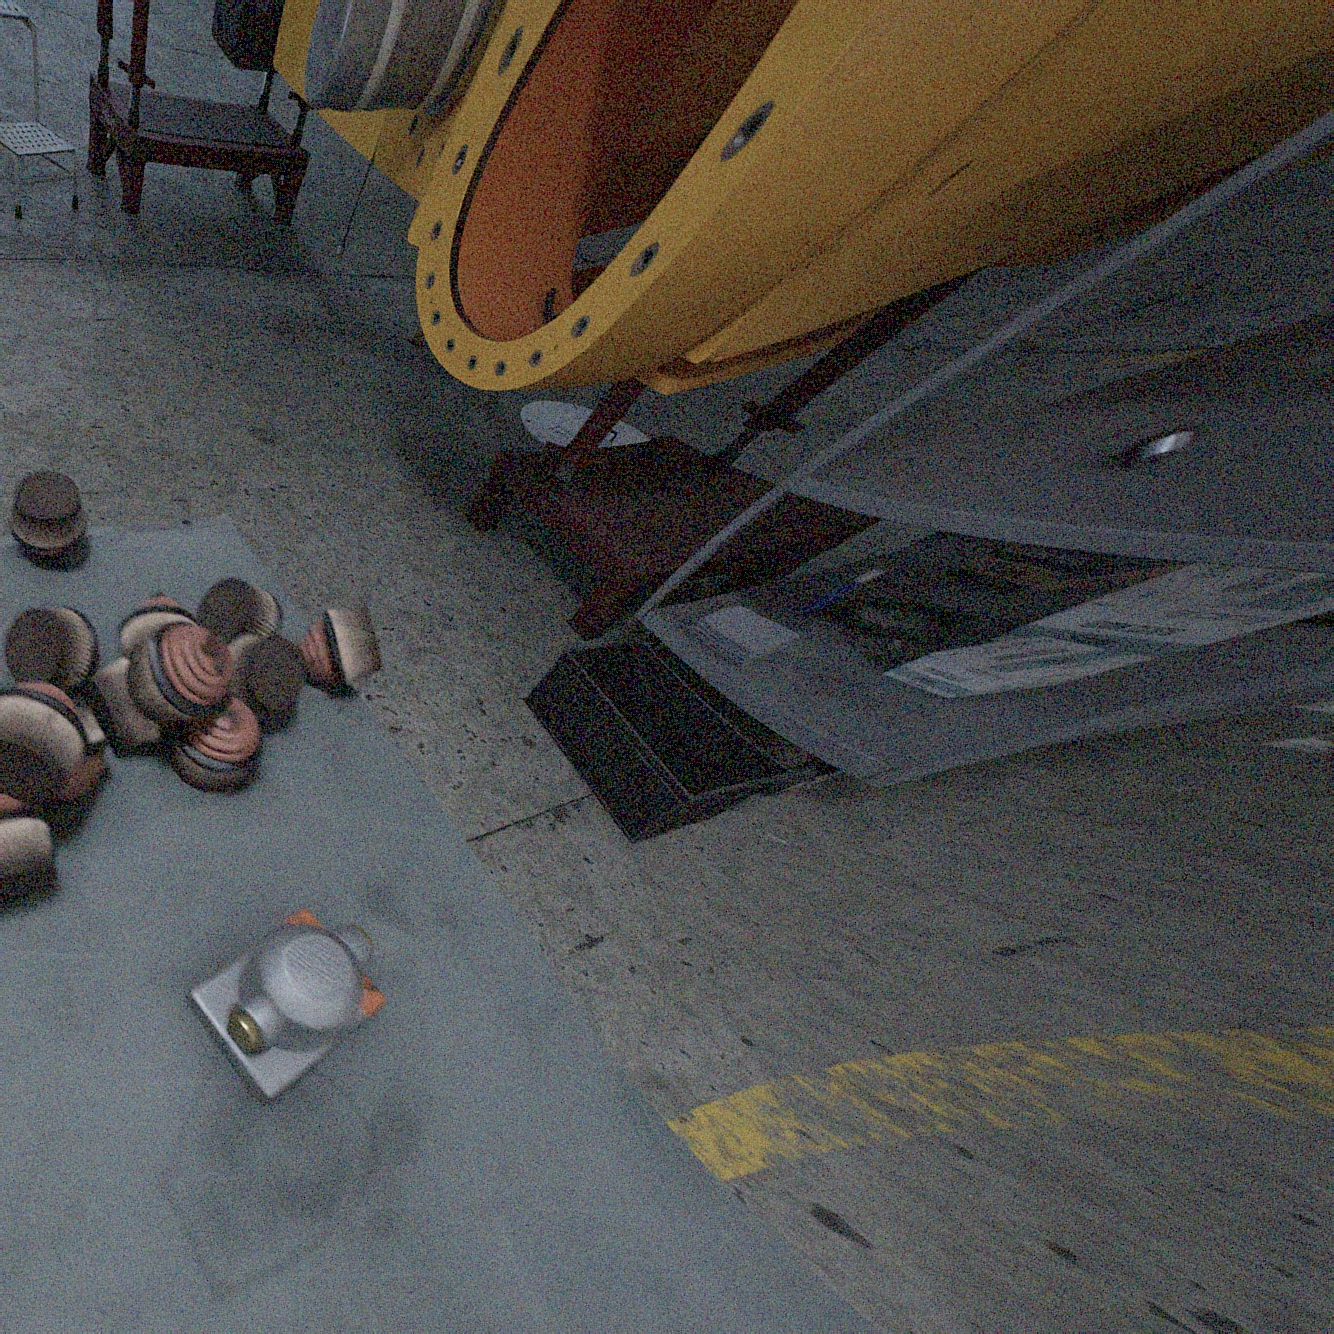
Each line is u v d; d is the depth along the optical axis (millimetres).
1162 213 2030
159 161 3750
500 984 470
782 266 1552
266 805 523
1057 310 1592
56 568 636
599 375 1655
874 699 1870
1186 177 1913
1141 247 1558
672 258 1385
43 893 452
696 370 1756
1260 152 1953
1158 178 1876
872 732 1790
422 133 2106
